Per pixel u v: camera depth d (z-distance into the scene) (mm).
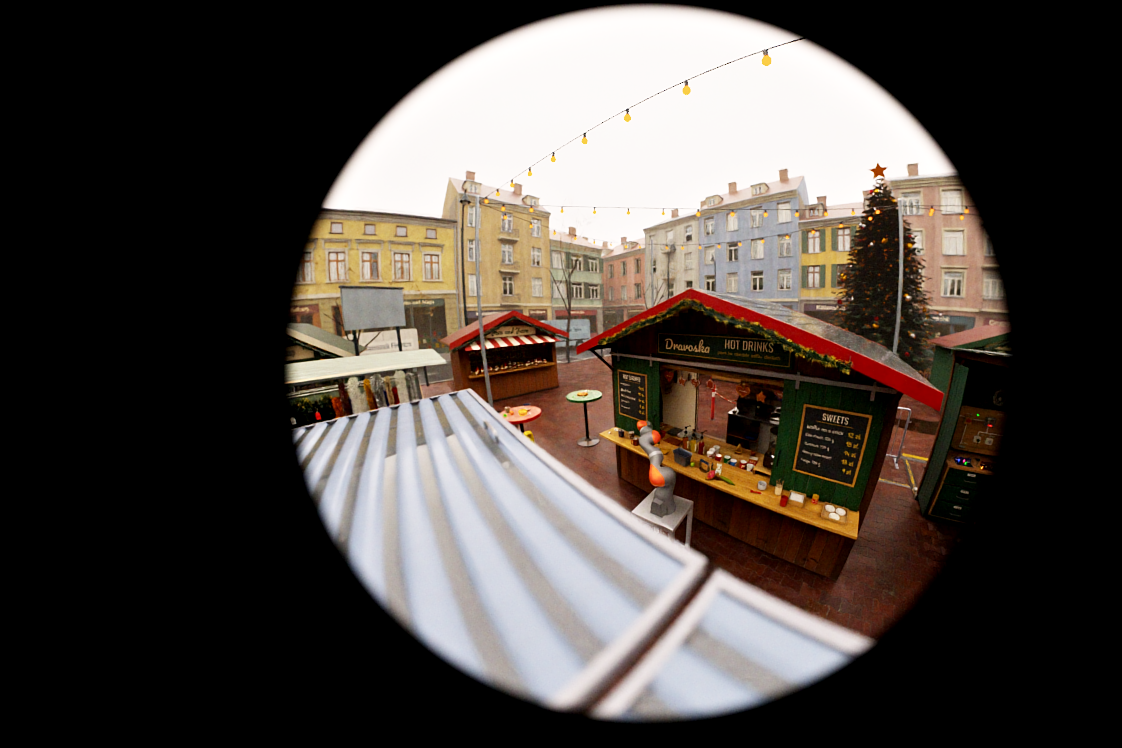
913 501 2741
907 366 1713
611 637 254
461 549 375
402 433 796
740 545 2577
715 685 194
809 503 1974
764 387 4275
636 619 277
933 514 2286
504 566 349
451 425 910
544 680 193
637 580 350
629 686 197
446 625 234
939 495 2246
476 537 400
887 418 1528
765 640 238
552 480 593
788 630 246
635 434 3497
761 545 2465
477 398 1207
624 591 331
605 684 212
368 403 1296
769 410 4320
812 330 1774
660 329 2984
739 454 2999
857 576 1918
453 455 700
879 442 1651
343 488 464
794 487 2129
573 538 434
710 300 1975
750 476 2465
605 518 474
